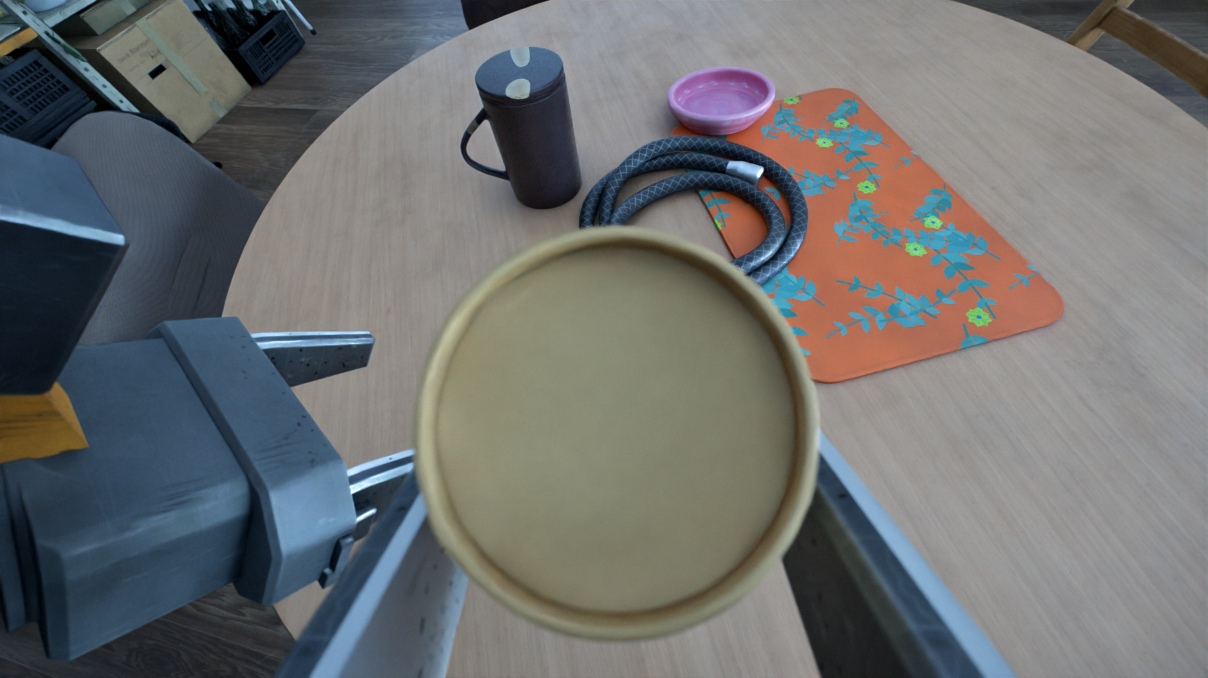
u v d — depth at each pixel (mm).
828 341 362
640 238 52
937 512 293
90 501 108
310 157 577
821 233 422
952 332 355
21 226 78
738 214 445
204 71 1982
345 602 55
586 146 533
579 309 56
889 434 322
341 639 50
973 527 286
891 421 327
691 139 478
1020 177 440
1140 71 1616
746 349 54
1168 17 1773
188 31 1902
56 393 112
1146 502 284
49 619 105
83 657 946
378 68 2182
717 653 265
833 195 446
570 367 55
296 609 299
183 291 543
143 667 925
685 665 264
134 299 487
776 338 52
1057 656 250
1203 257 373
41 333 88
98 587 107
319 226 503
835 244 413
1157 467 294
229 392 149
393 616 58
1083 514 284
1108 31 693
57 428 107
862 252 405
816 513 66
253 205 684
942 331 356
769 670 259
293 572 135
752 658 262
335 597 55
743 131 513
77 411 125
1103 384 326
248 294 458
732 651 265
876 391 340
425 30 2350
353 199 523
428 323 416
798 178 464
